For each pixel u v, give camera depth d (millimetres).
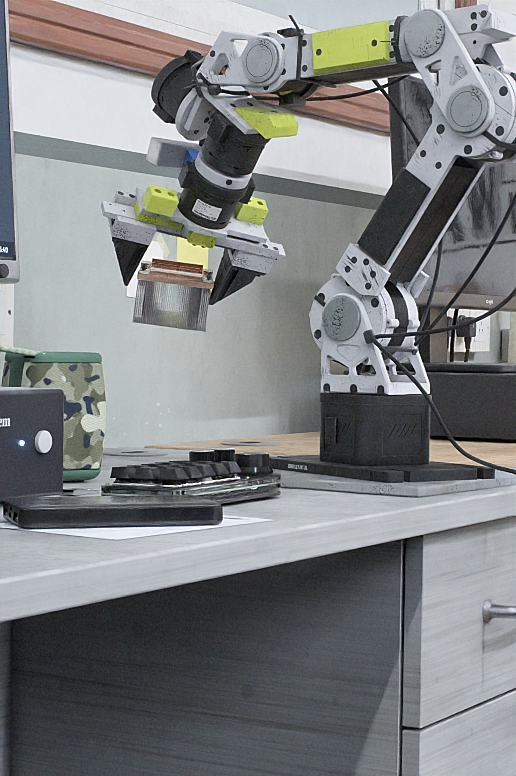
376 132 2766
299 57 1685
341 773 1545
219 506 1267
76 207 2091
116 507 1238
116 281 2166
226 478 1439
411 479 1571
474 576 1598
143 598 1648
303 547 1277
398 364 1585
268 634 1580
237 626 1596
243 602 1593
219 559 1177
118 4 2158
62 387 1600
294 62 1690
